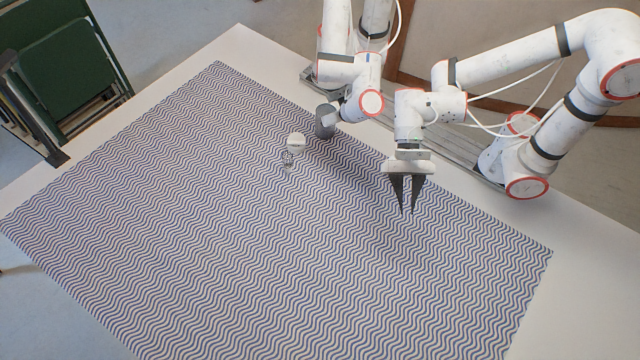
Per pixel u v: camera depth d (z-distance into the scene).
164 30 3.174
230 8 3.356
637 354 1.222
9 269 2.116
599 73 0.950
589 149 2.713
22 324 1.974
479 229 1.424
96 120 2.497
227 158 1.540
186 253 1.331
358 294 1.282
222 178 1.492
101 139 1.564
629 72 0.912
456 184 1.522
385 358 1.185
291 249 1.354
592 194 2.521
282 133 1.616
